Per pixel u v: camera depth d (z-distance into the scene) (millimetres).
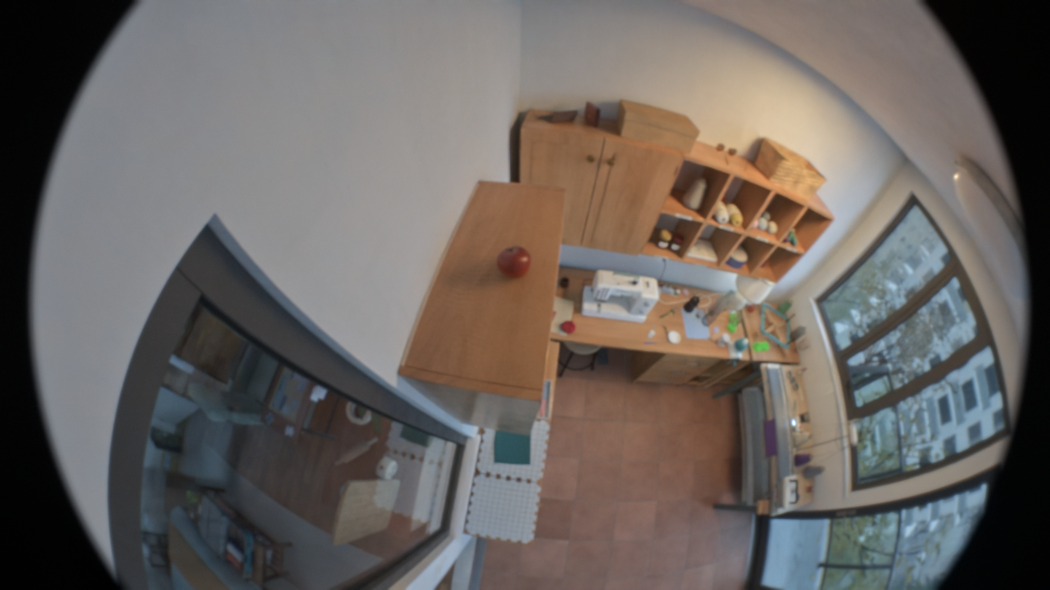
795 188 875
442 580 1332
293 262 195
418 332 471
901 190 575
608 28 711
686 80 818
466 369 439
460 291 520
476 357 451
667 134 888
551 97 1023
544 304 511
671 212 1167
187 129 59
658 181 1027
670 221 1487
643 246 1352
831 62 272
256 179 133
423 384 449
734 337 1688
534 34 779
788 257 1264
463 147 563
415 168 385
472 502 1049
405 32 231
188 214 82
